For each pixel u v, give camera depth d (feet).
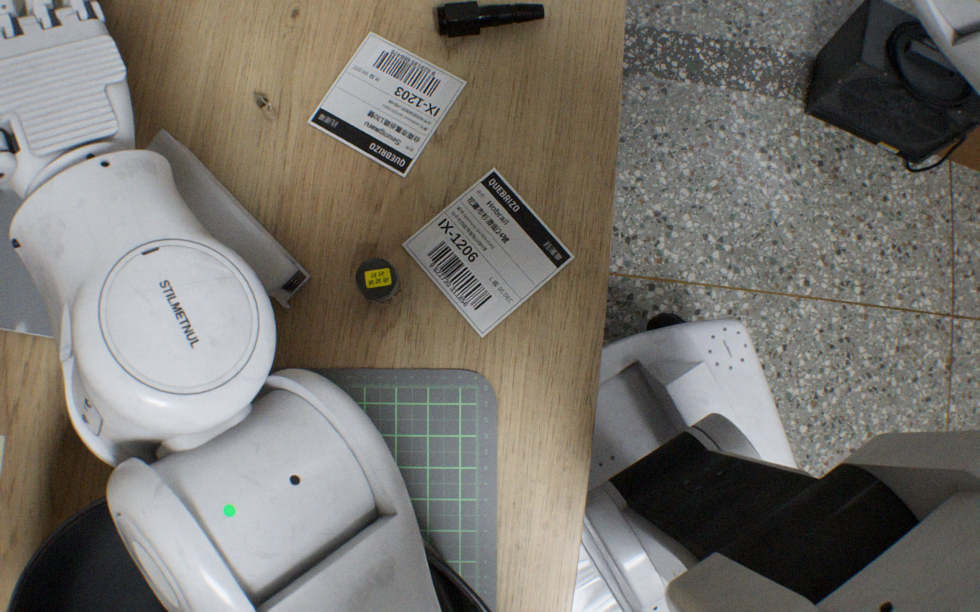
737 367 3.804
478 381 2.090
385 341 2.112
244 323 0.915
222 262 0.933
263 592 0.870
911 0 1.076
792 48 5.352
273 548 0.873
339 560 0.893
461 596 1.842
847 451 4.957
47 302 0.977
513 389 2.094
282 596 0.852
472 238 2.144
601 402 4.038
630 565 2.686
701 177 5.214
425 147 2.184
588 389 2.093
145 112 2.205
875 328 5.071
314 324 2.118
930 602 0.880
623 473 2.946
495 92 2.206
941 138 4.747
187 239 0.922
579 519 2.047
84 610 1.549
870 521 1.438
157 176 0.975
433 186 2.169
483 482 2.054
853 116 5.120
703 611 1.353
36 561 1.297
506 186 2.163
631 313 5.091
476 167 2.176
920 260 5.136
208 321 0.893
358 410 0.979
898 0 5.425
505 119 2.194
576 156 2.179
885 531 1.410
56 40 1.057
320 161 2.180
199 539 0.805
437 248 2.141
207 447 0.915
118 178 0.925
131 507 0.824
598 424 4.023
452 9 2.137
